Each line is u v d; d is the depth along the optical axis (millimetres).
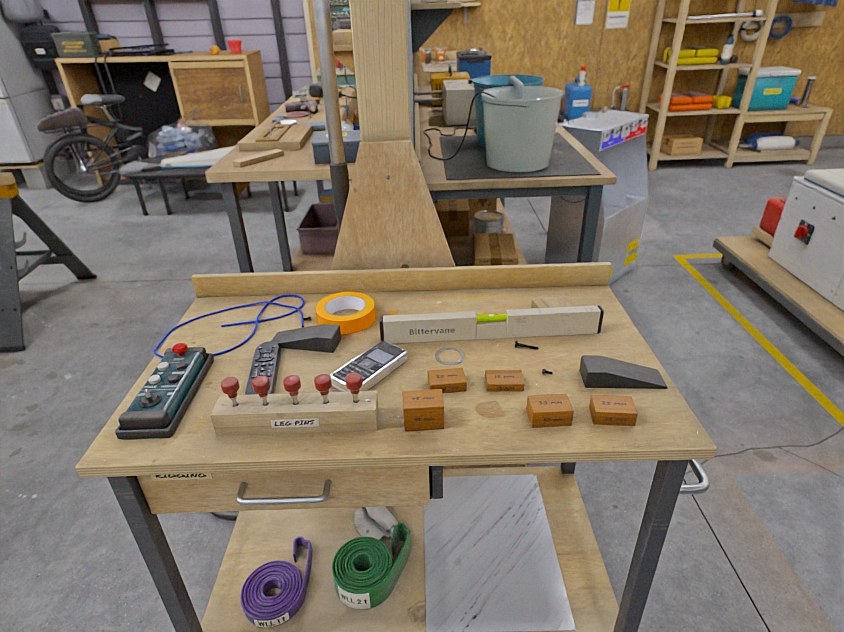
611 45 4621
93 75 4661
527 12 4487
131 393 901
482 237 2690
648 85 4739
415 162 1083
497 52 4635
